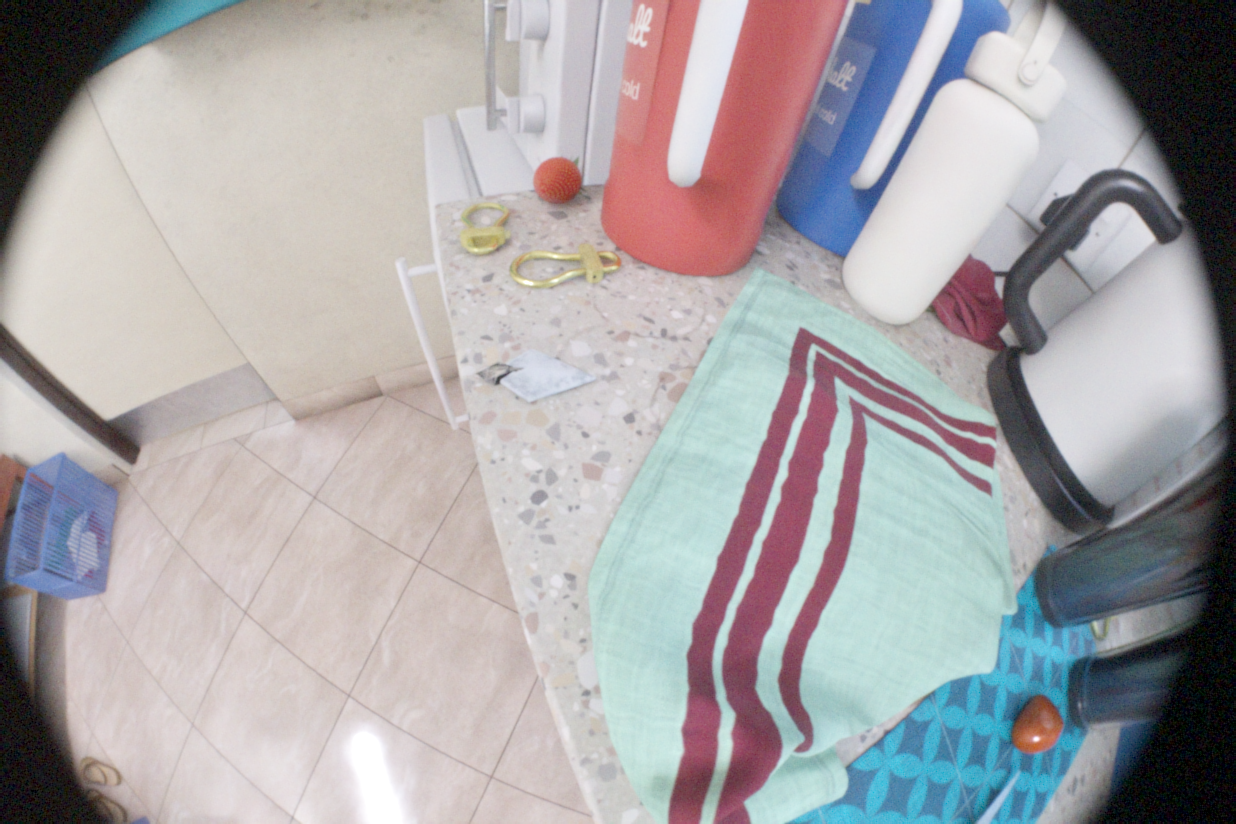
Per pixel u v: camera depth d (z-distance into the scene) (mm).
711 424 180
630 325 218
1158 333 97
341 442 1119
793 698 120
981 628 121
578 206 282
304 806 594
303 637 822
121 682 584
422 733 761
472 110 566
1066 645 135
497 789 716
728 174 184
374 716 760
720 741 96
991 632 120
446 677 841
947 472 175
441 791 693
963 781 103
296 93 450
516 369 183
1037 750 93
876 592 136
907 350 246
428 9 427
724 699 108
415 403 1219
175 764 530
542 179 246
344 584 914
